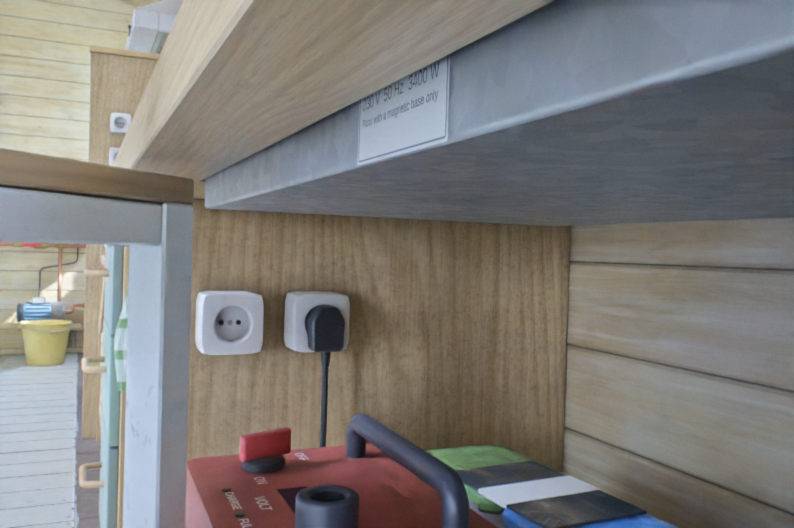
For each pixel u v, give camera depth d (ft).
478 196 1.257
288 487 1.692
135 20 8.401
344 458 1.942
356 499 1.348
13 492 6.364
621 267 2.939
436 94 0.670
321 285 2.771
